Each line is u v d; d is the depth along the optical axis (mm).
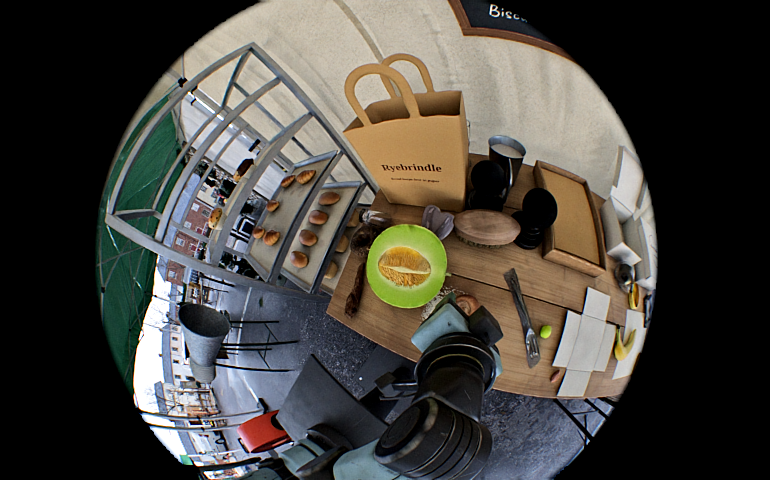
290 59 198
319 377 342
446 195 307
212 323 840
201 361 540
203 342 548
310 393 334
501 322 233
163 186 205
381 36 134
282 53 160
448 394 63
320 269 704
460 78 209
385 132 211
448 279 310
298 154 841
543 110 130
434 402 54
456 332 119
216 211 318
